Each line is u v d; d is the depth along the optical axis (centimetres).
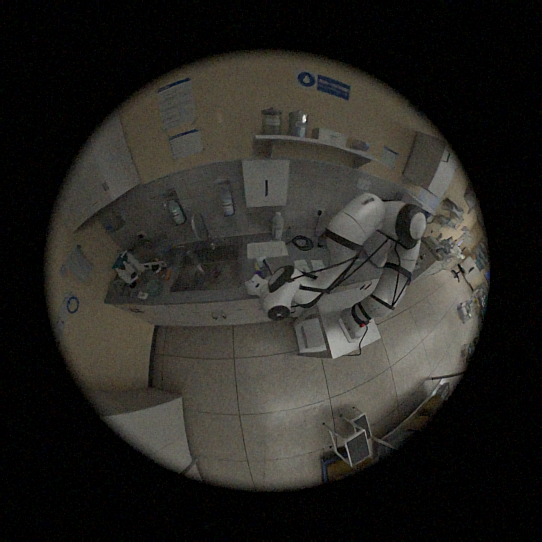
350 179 72.0
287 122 43.3
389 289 32.8
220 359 118.7
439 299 139.3
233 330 140.3
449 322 101.0
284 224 104.2
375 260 82.2
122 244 83.9
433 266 122.4
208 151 51.9
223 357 120.4
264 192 69.8
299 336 122.6
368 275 79.8
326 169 67.1
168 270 79.3
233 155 57.0
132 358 77.1
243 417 79.7
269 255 90.8
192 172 59.1
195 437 55.8
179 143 42.8
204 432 62.5
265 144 53.9
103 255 65.9
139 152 36.7
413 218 16.6
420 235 17.4
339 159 61.0
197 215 84.8
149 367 94.5
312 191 81.1
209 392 94.4
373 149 50.3
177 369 105.3
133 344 85.7
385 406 64.9
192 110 29.6
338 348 55.9
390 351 108.7
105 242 67.6
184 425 59.4
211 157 55.2
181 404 74.1
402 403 57.8
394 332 123.4
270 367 115.1
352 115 34.3
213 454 44.1
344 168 65.4
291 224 104.9
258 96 29.9
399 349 106.9
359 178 69.7
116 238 76.3
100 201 29.7
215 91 23.8
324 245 98.7
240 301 82.1
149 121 24.7
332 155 59.2
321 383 100.7
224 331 139.1
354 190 79.4
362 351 116.6
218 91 24.2
